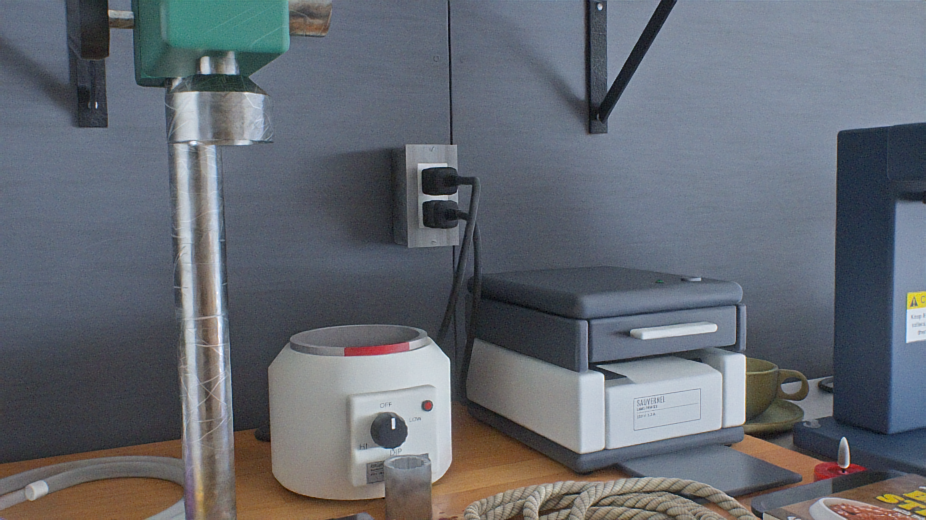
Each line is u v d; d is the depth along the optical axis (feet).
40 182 2.486
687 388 2.350
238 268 2.751
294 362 2.102
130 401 2.633
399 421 1.976
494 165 3.132
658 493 2.022
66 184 2.517
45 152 2.487
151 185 2.620
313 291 2.864
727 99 3.594
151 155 2.614
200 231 1.307
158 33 1.017
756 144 3.680
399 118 2.959
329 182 2.864
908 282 2.720
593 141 3.314
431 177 2.761
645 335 2.206
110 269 2.584
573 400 2.213
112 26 1.267
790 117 3.756
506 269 3.182
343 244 2.900
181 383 1.336
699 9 3.498
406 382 2.060
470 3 3.048
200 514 1.340
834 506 1.640
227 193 2.721
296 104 2.799
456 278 2.490
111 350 2.600
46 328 2.518
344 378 2.025
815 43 3.793
